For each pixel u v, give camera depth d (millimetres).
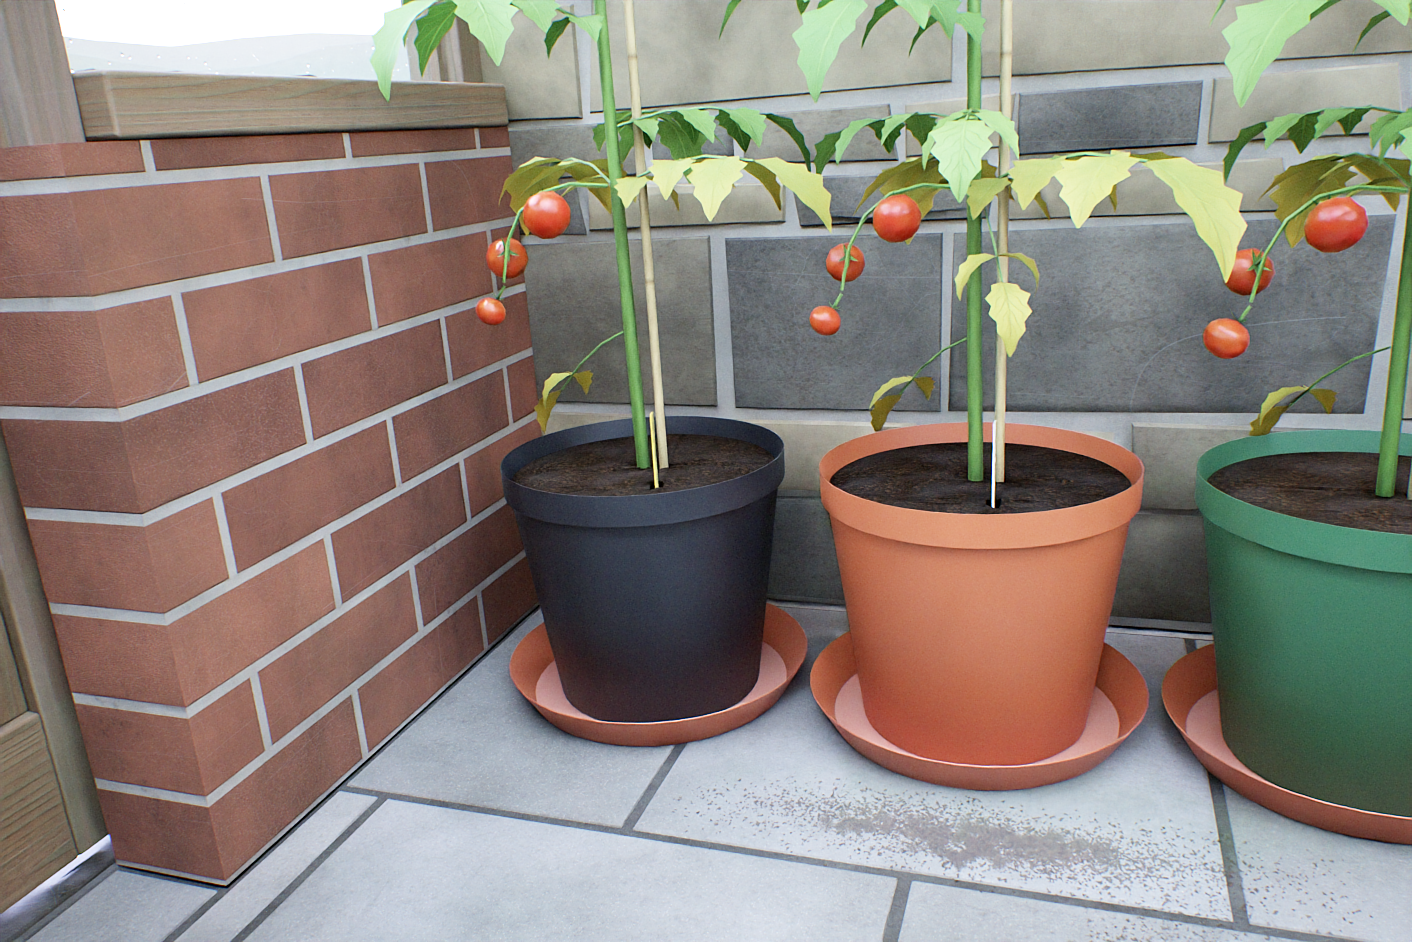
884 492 943
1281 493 874
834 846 847
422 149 1060
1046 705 907
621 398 1277
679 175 892
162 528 775
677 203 978
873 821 874
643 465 1049
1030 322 1106
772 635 1177
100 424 745
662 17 1130
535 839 881
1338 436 973
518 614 1281
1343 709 809
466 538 1165
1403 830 789
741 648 1036
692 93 1146
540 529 980
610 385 1275
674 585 966
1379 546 745
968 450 946
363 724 1006
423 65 877
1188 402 1082
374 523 1010
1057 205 1063
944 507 895
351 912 810
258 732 876
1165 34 990
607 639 994
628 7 929
